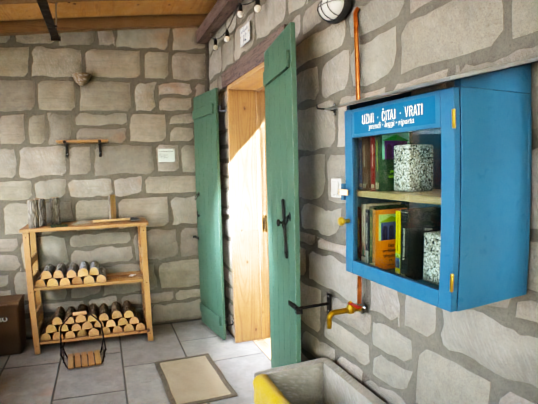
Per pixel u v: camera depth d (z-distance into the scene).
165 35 3.763
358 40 1.601
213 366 3.018
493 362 1.075
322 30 1.905
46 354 3.180
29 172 3.419
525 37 0.963
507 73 0.909
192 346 3.393
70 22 3.307
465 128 0.868
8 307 3.109
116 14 3.395
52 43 3.432
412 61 1.348
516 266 0.955
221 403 2.521
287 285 2.031
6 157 3.346
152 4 3.293
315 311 2.086
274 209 2.226
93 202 3.632
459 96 0.862
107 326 3.385
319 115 1.954
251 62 2.756
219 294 3.496
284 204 2.030
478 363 1.144
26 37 3.338
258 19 2.618
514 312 1.031
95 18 3.376
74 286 3.261
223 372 2.936
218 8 3.108
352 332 1.787
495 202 0.914
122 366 3.024
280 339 2.204
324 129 1.917
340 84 1.777
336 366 1.838
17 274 3.433
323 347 2.026
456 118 0.858
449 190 0.880
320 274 2.019
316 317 2.083
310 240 2.109
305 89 2.073
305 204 2.164
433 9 1.247
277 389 1.629
